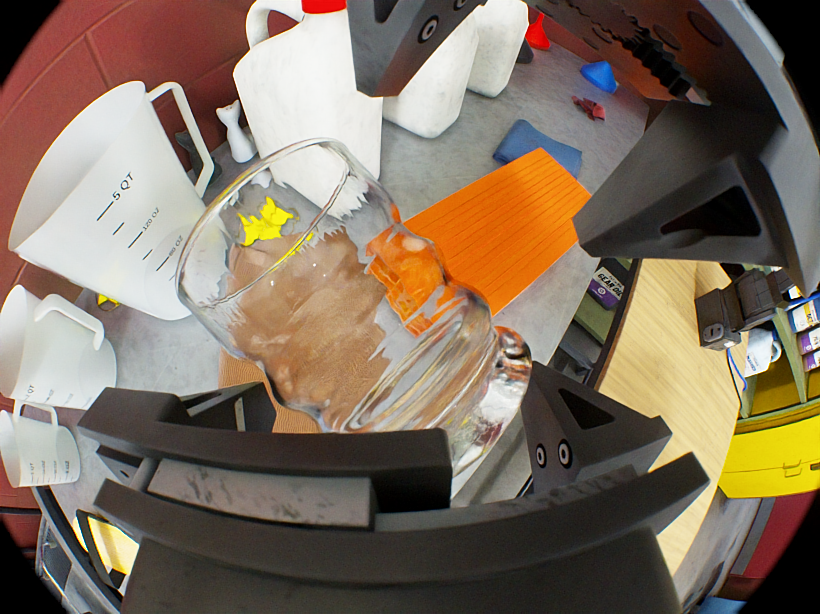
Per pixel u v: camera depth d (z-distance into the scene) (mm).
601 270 1145
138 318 349
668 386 369
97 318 339
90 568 182
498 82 512
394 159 469
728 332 340
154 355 335
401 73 59
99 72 176
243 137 414
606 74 633
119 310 348
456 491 319
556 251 329
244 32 329
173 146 388
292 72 233
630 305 410
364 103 287
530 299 406
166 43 237
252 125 351
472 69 507
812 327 335
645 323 401
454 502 1084
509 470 1141
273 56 231
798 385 390
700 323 405
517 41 421
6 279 175
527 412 97
